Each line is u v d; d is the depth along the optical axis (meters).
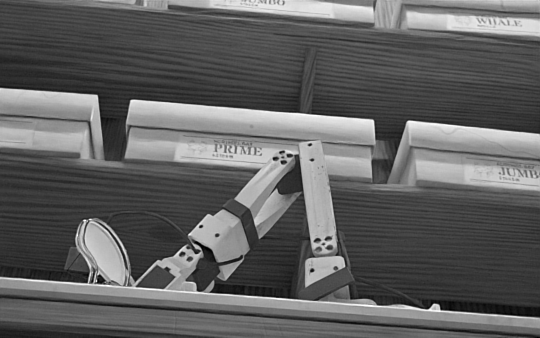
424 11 1.405
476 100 1.457
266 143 1.172
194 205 1.170
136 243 1.237
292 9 1.373
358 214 1.172
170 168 1.134
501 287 1.287
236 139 1.172
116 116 1.514
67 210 1.187
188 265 0.772
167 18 1.351
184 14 1.350
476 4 1.416
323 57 1.399
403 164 1.209
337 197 1.148
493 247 1.216
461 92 1.445
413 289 1.298
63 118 1.163
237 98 1.472
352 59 1.400
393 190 1.141
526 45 1.371
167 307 0.571
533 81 1.422
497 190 1.157
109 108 1.500
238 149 1.160
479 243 1.210
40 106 1.172
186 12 1.353
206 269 0.790
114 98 1.482
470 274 1.265
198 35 1.374
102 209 1.183
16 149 1.129
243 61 1.411
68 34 1.381
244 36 1.372
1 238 1.239
